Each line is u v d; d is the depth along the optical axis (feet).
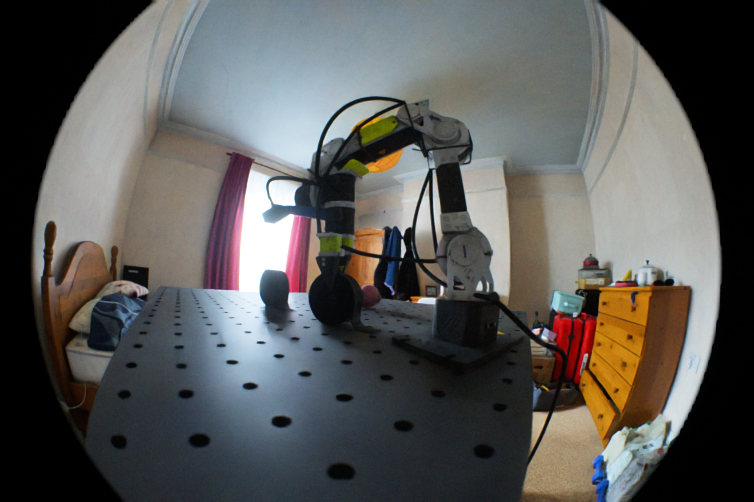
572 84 2.797
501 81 4.085
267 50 3.345
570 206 7.344
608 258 5.055
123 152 2.332
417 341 0.900
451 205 0.927
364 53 3.945
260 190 10.119
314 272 12.674
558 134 5.351
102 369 0.840
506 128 6.226
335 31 3.100
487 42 2.841
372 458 0.252
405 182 11.996
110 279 2.696
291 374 0.538
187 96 3.940
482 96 4.989
